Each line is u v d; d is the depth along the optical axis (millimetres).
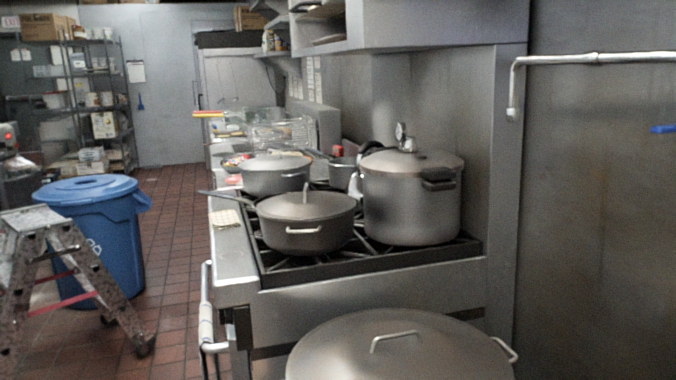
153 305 2998
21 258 2043
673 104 850
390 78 1835
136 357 2460
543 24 1147
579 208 1097
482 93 1240
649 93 893
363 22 1070
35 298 3165
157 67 7050
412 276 1254
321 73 3325
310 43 1908
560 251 1173
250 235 1429
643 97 907
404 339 998
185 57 7117
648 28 881
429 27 1112
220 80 4694
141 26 6873
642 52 800
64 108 5887
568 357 1186
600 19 984
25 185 3550
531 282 1297
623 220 981
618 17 941
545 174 1197
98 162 5424
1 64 8819
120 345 2575
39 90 9072
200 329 1400
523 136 1264
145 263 3658
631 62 822
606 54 862
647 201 922
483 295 1327
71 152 6597
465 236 1372
